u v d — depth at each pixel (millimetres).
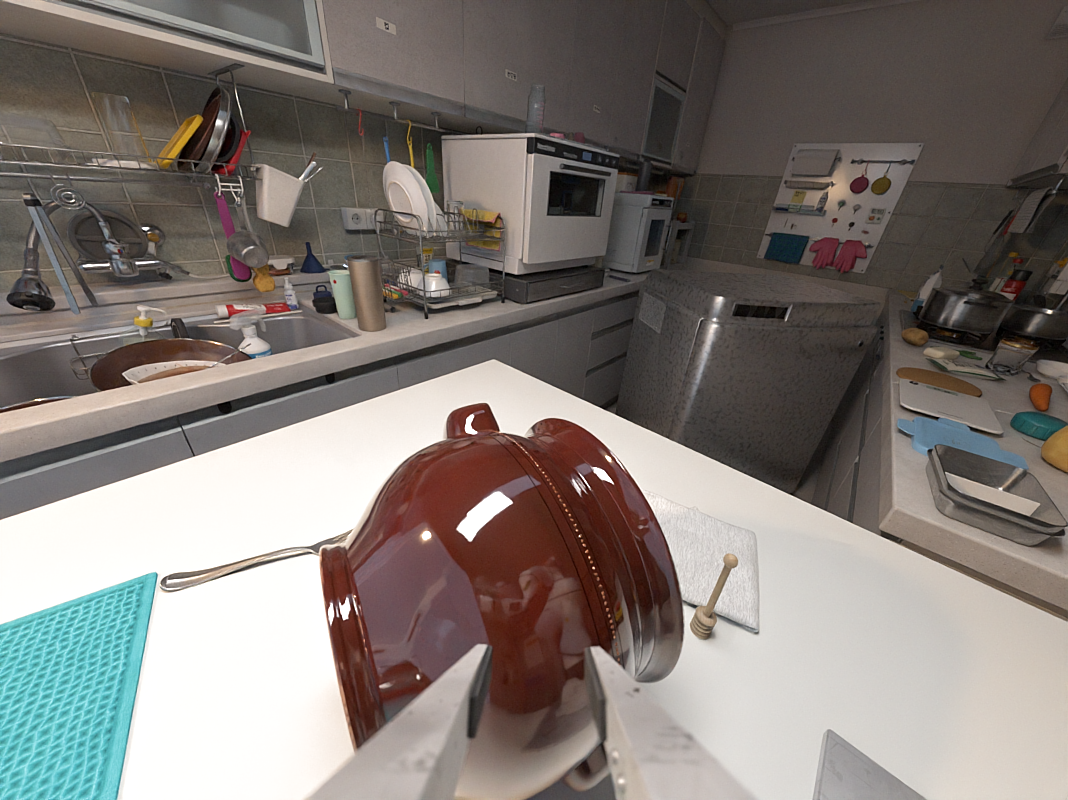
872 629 403
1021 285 1776
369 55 1073
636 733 76
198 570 402
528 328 1500
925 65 2110
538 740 180
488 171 1361
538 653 180
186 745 282
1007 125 2002
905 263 2410
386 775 62
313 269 1375
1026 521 509
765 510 551
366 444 618
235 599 380
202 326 1092
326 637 355
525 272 1462
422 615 185
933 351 1241
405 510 217
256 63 907
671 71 2233
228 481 522
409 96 1206
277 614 371
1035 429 800
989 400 969
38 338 905
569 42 1591
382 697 187
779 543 498
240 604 376
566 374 1855
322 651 345
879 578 461
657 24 1985
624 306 2073
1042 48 1866
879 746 313
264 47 907
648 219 2085
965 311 1362
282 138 1253
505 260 1446
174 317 1077
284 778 271
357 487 531
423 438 644
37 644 330
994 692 357
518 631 180
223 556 421
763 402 1494
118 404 665
